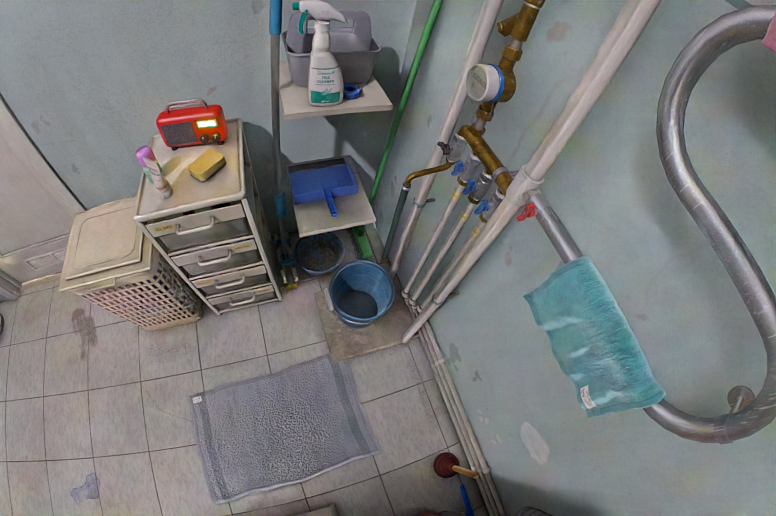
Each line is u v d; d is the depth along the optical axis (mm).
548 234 433
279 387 1124
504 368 755
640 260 363
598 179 407
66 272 666
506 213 522
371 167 1320
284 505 890
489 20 448
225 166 755
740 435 167
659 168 307
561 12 365
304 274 1413
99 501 700
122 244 755
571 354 407
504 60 445
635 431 381
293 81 695
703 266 270
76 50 468
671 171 235
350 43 703
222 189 713
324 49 549
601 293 360
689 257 288
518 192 472
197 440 945
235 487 884
